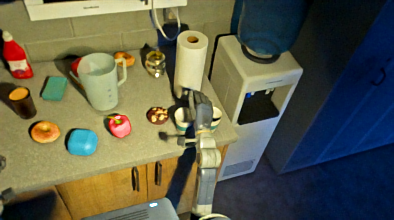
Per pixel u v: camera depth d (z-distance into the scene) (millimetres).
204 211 1070
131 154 1165
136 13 1399
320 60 1576
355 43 1352
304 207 2092
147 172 1327
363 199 2174
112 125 1162
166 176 1411
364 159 2393
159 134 1235
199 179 1043
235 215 2009
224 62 1558
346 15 1368
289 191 2156
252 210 2042
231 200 2072
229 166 2001
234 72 1473
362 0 1277
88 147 1125
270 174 2227
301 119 1821
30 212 1264
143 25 1458
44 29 1315
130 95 1349
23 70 1311
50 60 1439
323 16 1497
